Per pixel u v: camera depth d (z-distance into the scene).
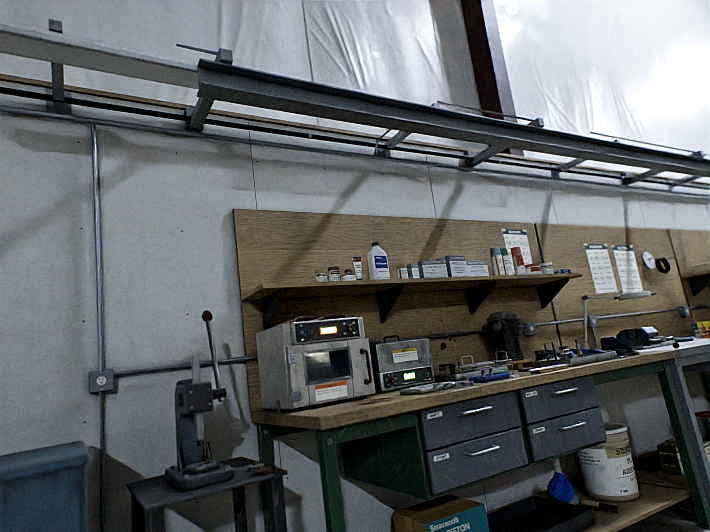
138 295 2.137
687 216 4.844
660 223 4.558
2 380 1.839
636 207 4.415
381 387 2.304
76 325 1.995
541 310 3.420
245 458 1.991
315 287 2.257
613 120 5.122
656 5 6.272
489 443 1.989
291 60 3.202
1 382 1.836
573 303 3.615
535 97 4.508
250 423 2.249
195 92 2.804
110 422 1.976
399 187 3.052
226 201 2.445
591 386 2.392
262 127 2.568
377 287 2.525
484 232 3.316
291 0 3.323
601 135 4.933
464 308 3.060
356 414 1.693
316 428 1.647
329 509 1.614
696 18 6.850
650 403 3.823
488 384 2.034
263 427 2.202
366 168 2.953
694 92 6.256
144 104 2.353
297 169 2.702
